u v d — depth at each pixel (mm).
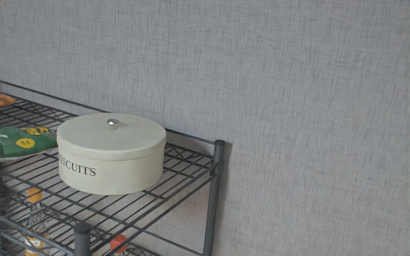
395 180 739
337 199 798
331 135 771
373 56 704
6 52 1125
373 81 714
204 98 876
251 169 868
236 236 929
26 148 765
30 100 1129
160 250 1047
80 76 1023
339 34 720
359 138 749
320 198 813
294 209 845
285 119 805
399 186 738
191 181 767
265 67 797
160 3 867
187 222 984
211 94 866
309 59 754
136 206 1047
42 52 1062
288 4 747
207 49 844
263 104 818
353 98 736
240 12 792
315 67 753
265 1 765
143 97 950
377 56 701
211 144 897
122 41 937
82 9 967
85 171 680
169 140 947
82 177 686
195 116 898
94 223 1136
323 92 758
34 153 779
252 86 819
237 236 927
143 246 1072
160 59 902
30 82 1111
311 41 745
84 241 540
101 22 951
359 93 729
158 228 1031
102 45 966
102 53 972
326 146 781
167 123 937
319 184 807
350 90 735
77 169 685
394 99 706
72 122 760
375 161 746
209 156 876
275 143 828
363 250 800
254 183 873
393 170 736
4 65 1142
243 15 791
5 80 1156
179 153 873
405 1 661
